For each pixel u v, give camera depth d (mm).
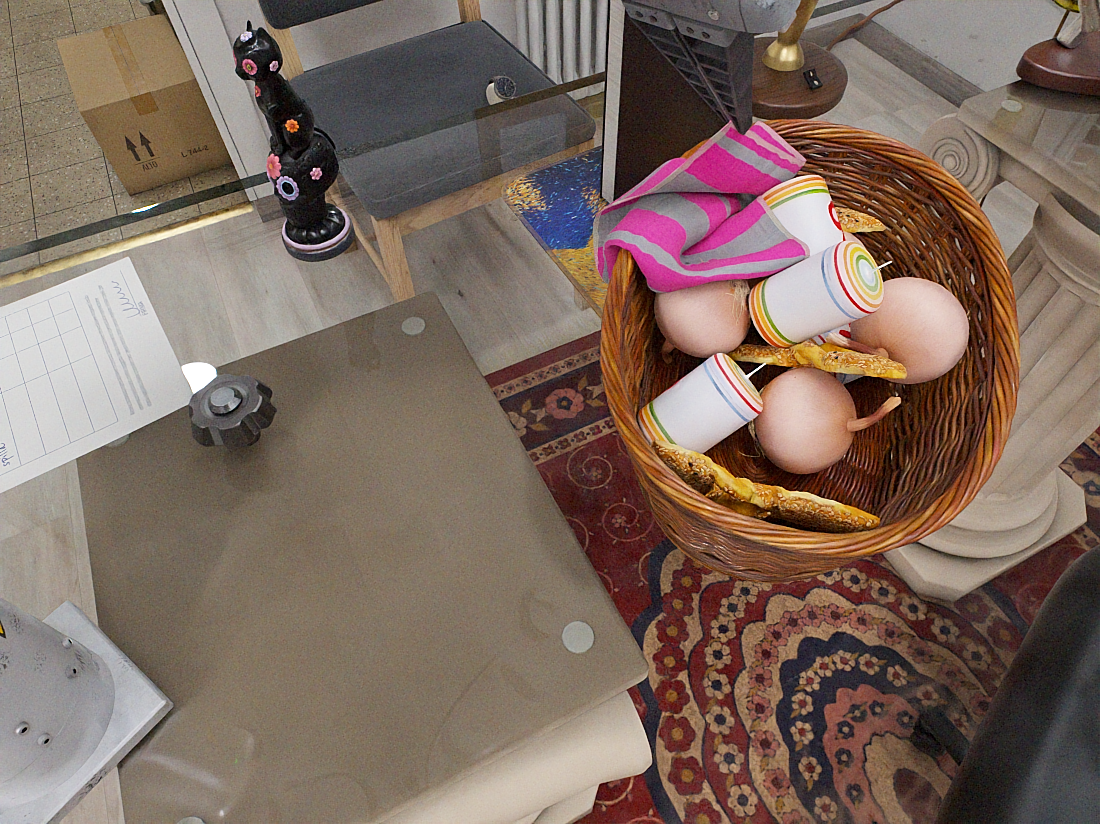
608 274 558
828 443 473
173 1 1439
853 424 475
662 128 674
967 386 478
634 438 406
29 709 370
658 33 398
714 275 481
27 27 2523
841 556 371
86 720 413
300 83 1386
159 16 2031
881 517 473
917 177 553
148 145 1893
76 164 2052
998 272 482
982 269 495
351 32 1648
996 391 426
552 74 1818
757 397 480
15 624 370
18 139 2130
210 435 524
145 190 1973
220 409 524
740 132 464
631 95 624
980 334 473
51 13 2579
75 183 2001
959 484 389
